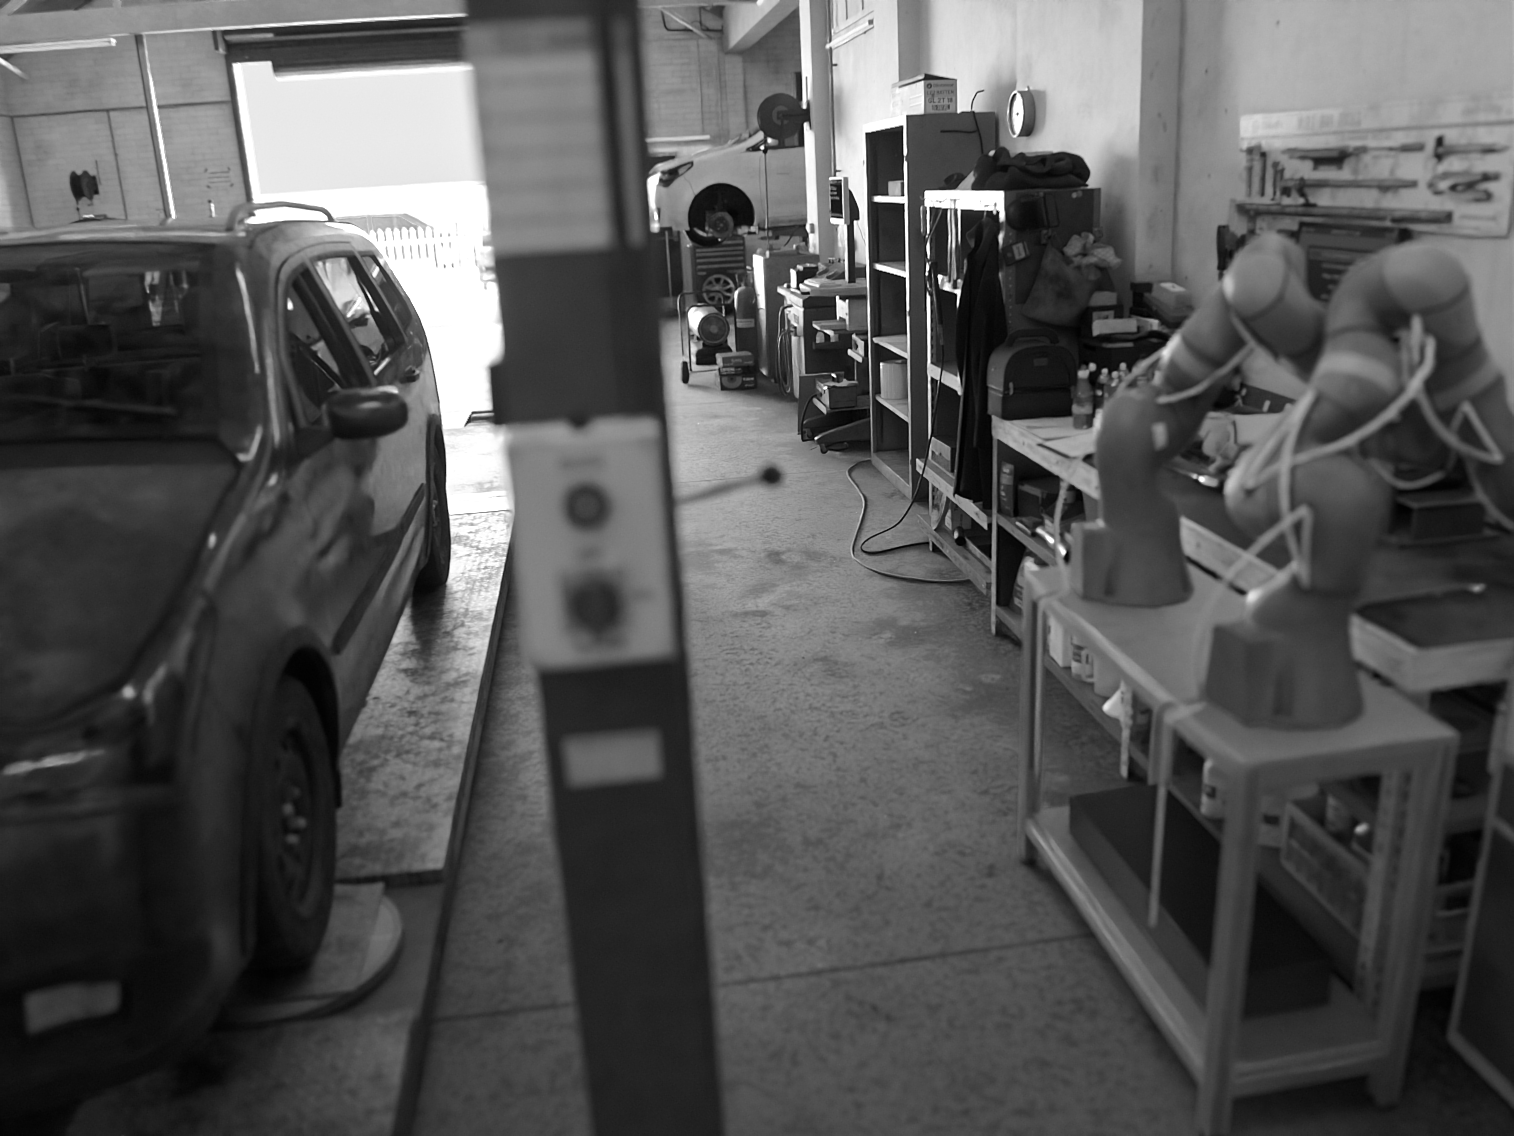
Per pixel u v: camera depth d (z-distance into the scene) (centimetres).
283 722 238.6
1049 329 413.6
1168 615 246.1
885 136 665.8
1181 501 306.0
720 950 272.2
